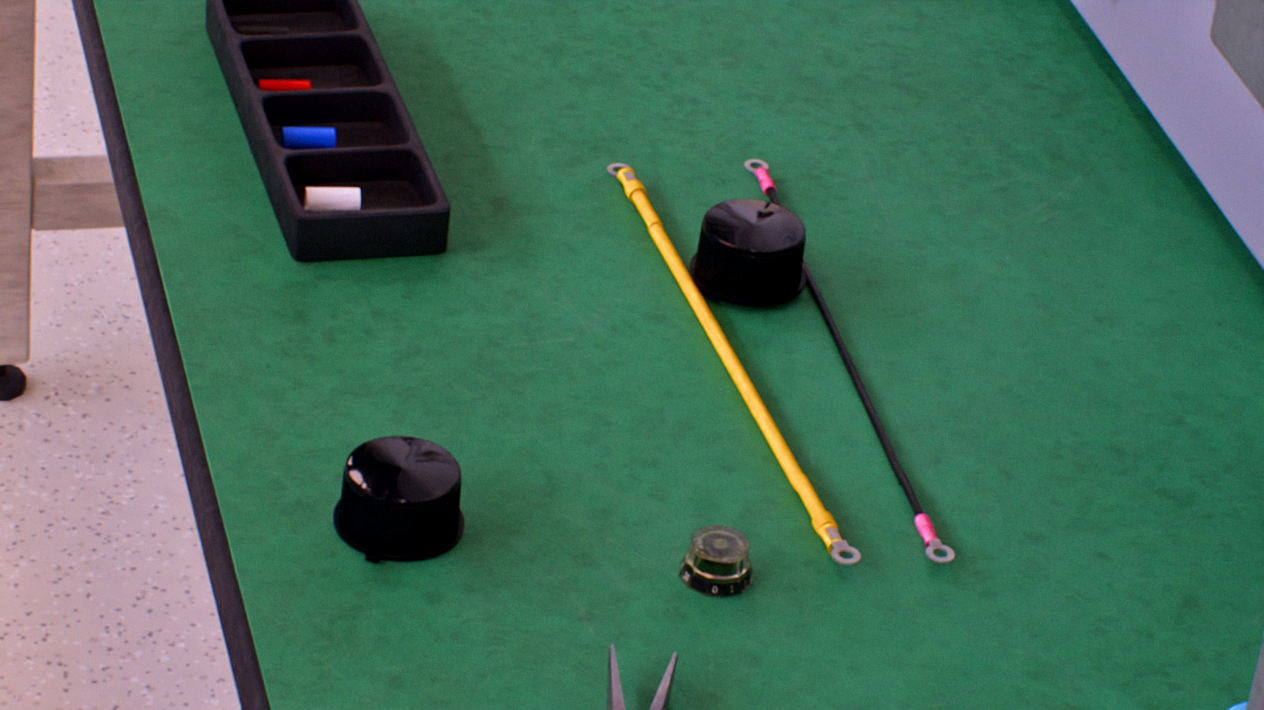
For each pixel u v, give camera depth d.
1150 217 1.439
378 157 1.381
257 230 1.358
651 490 1.242
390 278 1.339
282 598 1.168
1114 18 1.514
